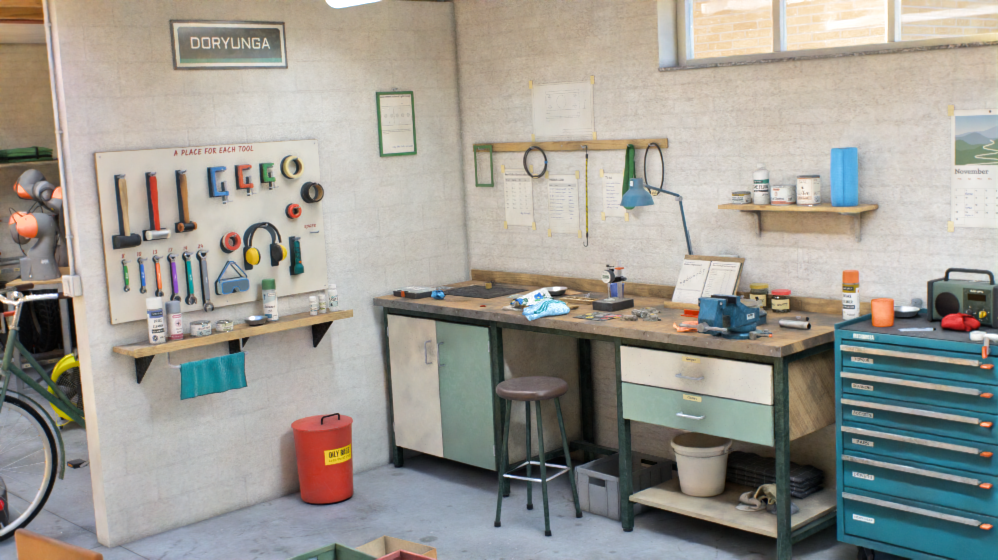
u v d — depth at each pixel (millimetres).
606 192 5792
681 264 5524
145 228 5222
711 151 5318
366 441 6177
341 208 5970
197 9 5349
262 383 5716
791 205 4912
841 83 4815
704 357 4653
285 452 5833
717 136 5284
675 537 5002
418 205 6315
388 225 6184
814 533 4659
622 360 4963
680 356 4738
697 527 5107
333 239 5948
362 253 6079
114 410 5200
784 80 5002
